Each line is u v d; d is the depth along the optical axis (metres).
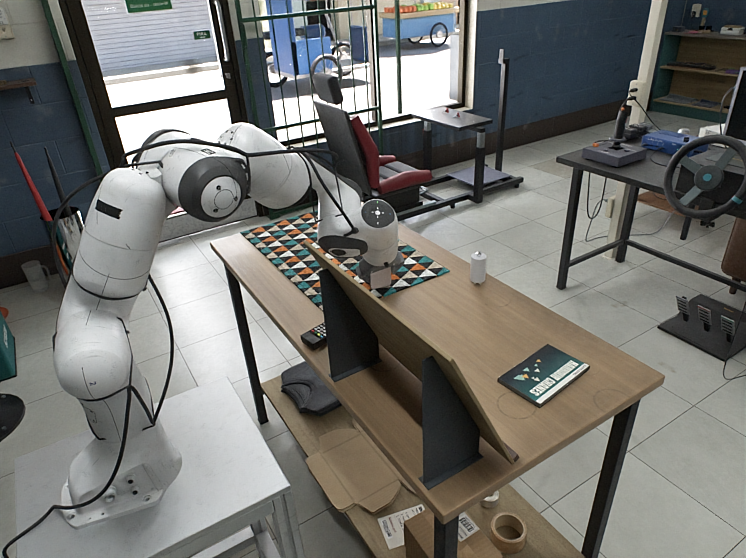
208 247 3.551
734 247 2.591
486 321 1.278
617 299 2.744
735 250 2.591
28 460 1.114
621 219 2.997
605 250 2.935
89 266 0.810
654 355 2.350
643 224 3.473
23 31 2.778
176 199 0.826
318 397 1.936
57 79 2.939
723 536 1.613
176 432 1.160
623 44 5.244
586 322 2.589
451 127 3.592
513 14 4.393
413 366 1.016
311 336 1.231
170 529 0.955
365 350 1.148
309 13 3.442
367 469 1.674
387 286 1.436
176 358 2.530
